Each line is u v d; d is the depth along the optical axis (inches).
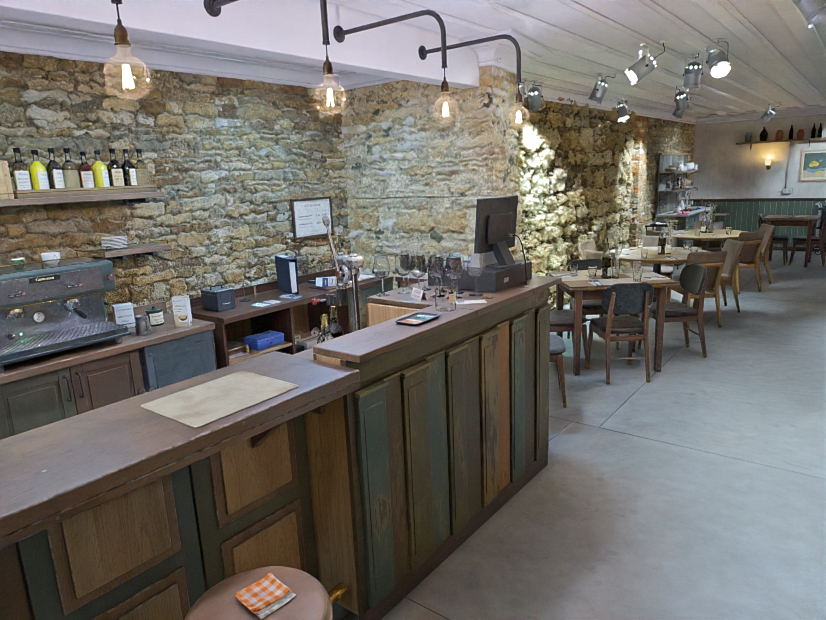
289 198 194.68
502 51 171.43
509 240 125.54
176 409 68.64
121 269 153.93
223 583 60.01
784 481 130.14
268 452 84.01
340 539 91.00
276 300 173.88
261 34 112.76
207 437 62.30
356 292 107.57
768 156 452.20
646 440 152.49
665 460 141.75
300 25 119.89
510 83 185.50
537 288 121.64
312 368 81.72
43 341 122.41
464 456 109.21
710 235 328.89
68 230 142.48
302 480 90.91
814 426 156.09
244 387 75.01
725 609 93.73
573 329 205.50
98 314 137.78
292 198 196.79
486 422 114.53
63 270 124.13
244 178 180.72
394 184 202.61
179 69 159.87
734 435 153.04
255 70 178.60
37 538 61.40
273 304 168.39
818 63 230.03
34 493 51.16
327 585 95.61
